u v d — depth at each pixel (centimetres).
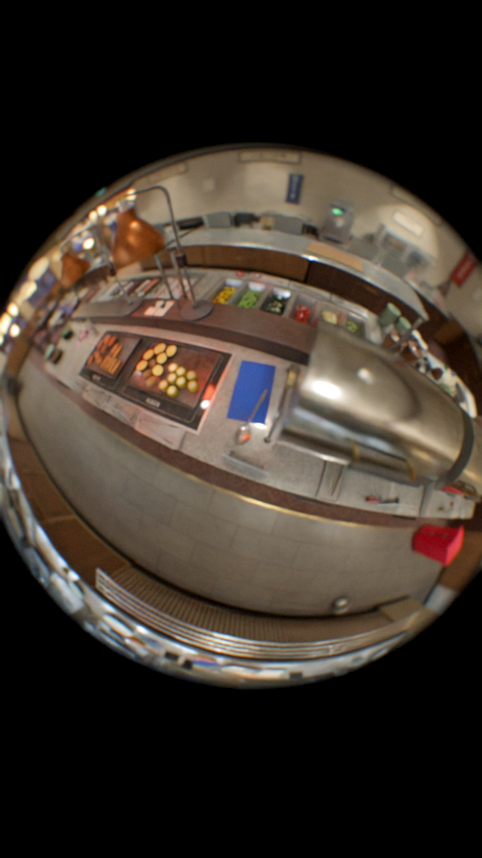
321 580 111.3
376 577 106.0
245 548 123.6
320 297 94.3
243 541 125.7
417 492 60.0
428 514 54.4
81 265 27.9
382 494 60.8
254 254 192.7
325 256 42.7
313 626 74.3
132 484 135.4
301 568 117.0
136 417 68.6
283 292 97.4
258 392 72.9
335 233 128.0
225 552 121.7
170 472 141.4
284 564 118.7
